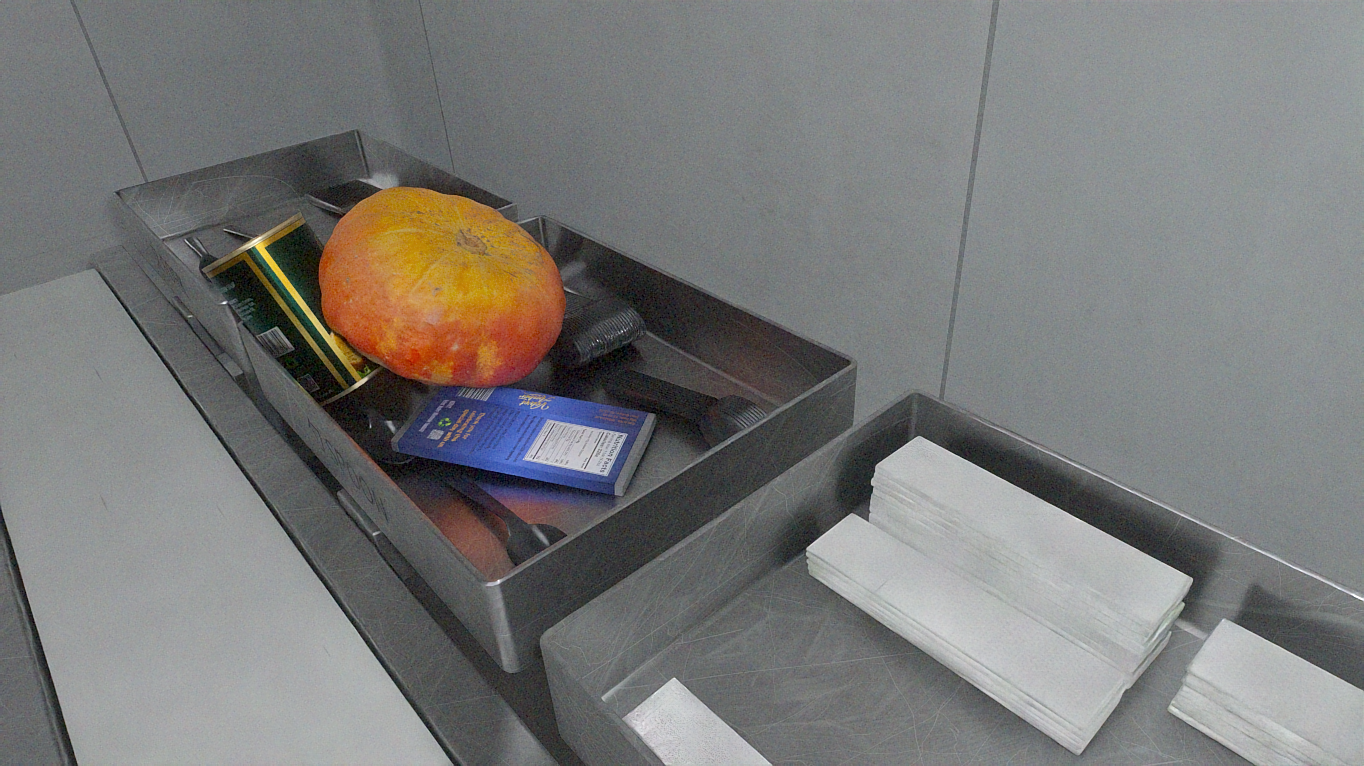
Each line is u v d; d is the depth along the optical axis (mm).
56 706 481
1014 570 448
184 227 990
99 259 973
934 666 439
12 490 644
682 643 459
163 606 536
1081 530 448
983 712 415
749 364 651
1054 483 480
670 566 429
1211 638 405
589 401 658
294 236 610
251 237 944
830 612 472
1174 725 404
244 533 589
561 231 787
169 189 965
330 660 494
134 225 888
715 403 592
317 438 588
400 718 459
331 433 545
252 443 657
